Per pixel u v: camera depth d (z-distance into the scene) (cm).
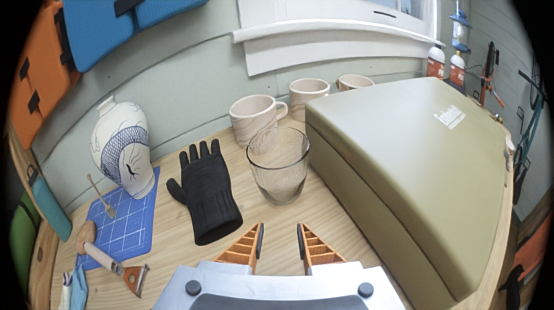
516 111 47.4
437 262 10.9
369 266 20.3
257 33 35.2
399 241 16.0
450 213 11.6
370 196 19.5
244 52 40.3
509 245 53.2
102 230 27.0
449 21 60.4
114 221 28.8
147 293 19.4
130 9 18.3
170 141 44.4
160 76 34.9
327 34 44.5
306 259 9.6
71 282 14.7
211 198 28.1
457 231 10.2
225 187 29.8
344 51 49.4
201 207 27.1
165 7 21.5
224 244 25.2
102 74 25.8
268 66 44.0
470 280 7.0
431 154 17.2
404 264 15.6
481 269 6.8
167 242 25.7
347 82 48.1
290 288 5.8
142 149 28.4
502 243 12.3
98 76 25.3
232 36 35.1
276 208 28.6
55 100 14.4
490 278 10.5
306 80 46.3
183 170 34.1
